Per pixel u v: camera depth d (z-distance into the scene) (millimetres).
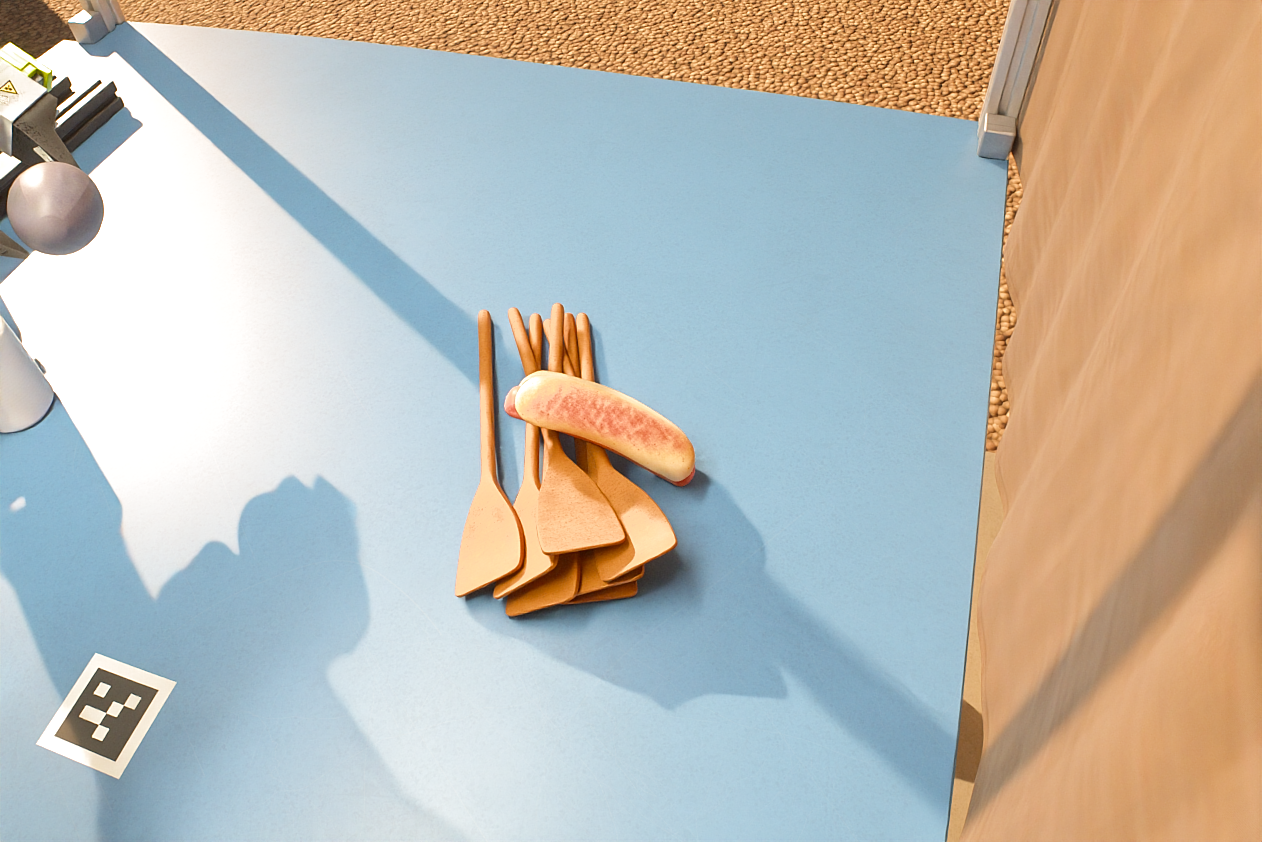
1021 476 523
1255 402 230
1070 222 514
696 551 542
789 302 678
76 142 862
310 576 543
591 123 844
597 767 463
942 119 823
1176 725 225
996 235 716
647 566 537
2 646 520
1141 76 425
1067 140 567
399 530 561
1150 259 340
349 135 849
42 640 522
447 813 451
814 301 677
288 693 496
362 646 512
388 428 615
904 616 509
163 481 595
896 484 567
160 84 935
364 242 746
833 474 574
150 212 788
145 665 510
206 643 517
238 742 479
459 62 927
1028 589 426
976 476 568
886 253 708
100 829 450
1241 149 268
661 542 494
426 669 501
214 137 860
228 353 669
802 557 536
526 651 505
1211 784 205
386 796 458
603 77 895
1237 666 201
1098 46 519
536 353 638
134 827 450
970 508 553
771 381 627
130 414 634
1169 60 365
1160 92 371
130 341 683
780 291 686
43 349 682
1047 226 601
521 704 486
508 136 836
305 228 761
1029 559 431
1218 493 240
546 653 504
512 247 734
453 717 483
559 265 717
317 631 519
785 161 792
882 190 759
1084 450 377
